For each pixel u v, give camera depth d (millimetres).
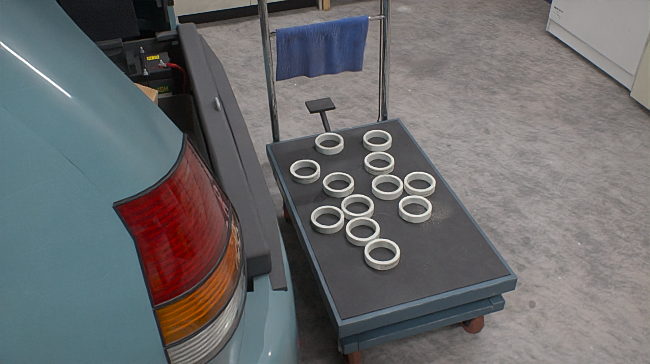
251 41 3355
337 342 1796
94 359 819
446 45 3254
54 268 747
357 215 1747
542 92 2855
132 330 822
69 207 729
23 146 689
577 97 2813
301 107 2811
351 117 2734
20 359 776
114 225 758
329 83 2975
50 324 770
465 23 3458
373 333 1579
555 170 2399
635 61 2710
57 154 705
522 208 2231
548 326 1820
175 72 2082
